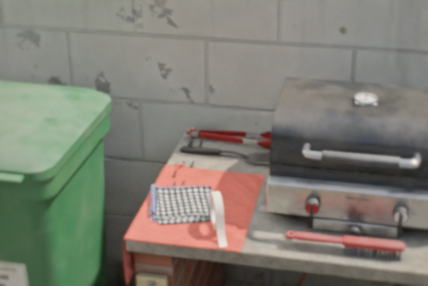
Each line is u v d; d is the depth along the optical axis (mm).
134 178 2693
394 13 2252
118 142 2643
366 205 1897
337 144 1895
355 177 1915
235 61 2421
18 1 2489
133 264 2042
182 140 2405
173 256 1981
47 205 1985
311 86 2067
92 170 2249
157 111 2557
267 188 1935
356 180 1918
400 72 2326
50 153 1944
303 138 1909
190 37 2422
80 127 2092
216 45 2411
